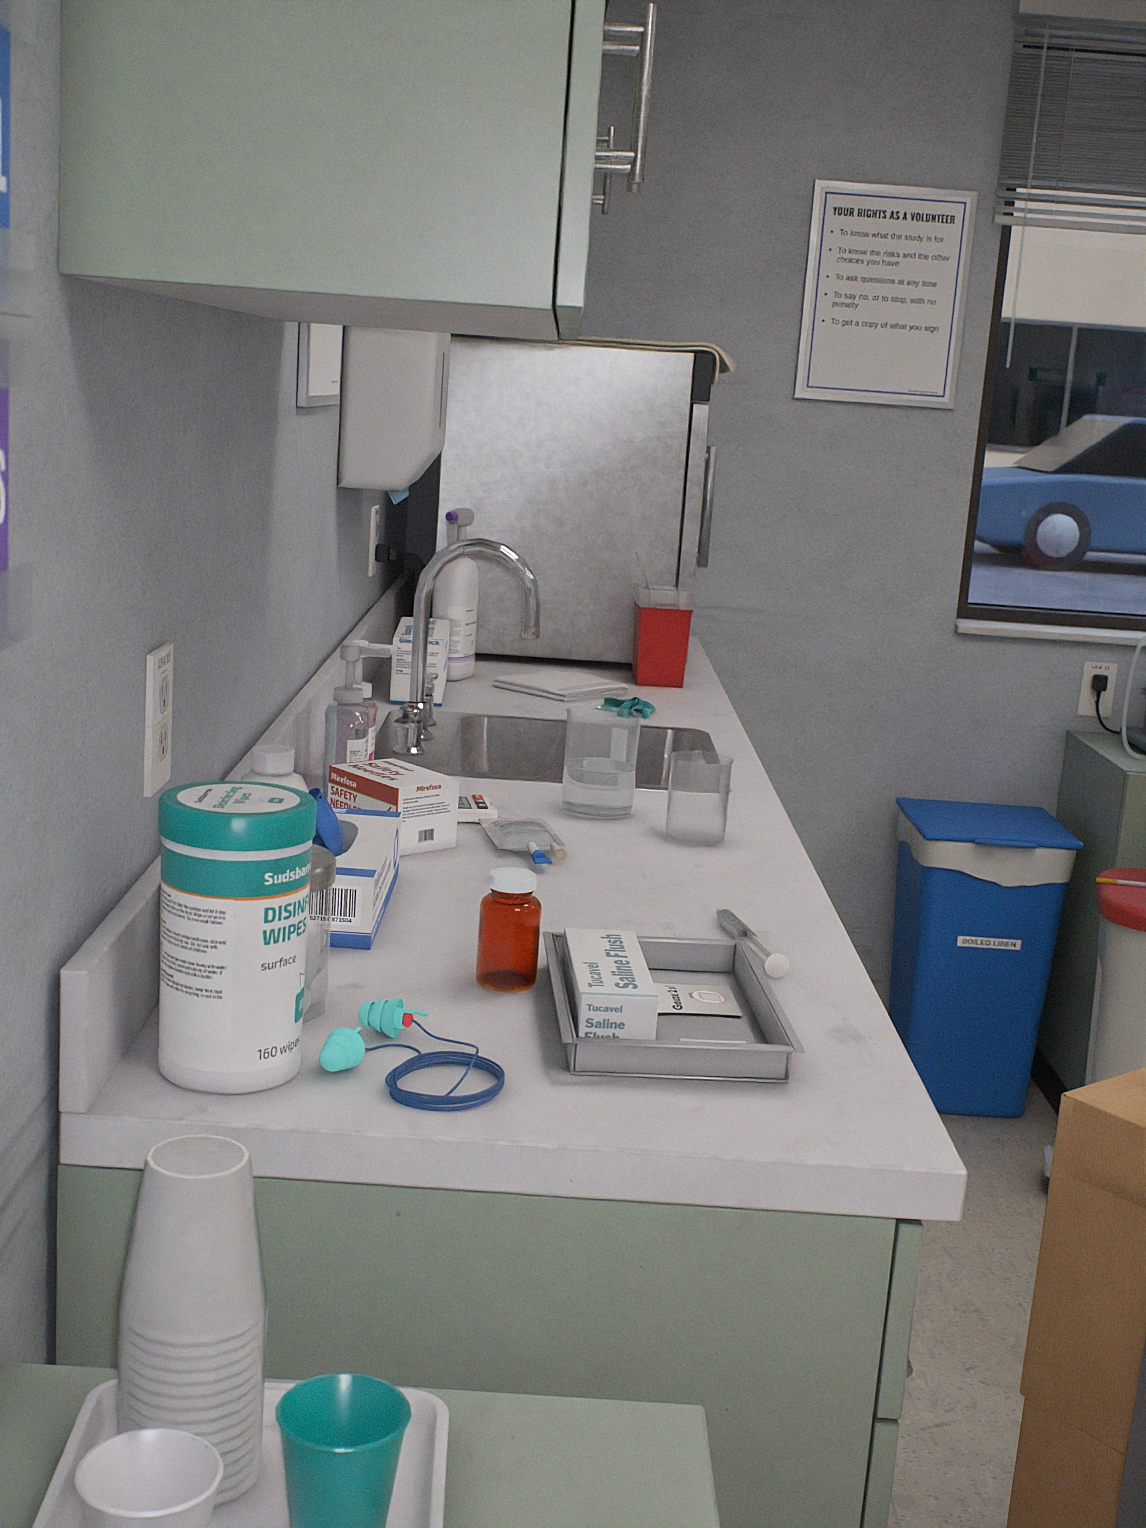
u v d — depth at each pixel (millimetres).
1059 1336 1403
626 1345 1217
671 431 3074
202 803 1210
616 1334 1215
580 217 1071
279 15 1046
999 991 3556
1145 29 3483
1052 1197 1398
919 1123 1265
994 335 3703
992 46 3489
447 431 3073
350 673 2047
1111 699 3757
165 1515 816
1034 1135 3554
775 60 3494
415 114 1058
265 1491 971
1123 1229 1348
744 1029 1418
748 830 2077
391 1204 1194
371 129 1060
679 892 1801
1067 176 3504
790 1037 1331
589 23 1048
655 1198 1194
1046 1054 3753
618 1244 1201
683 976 1535
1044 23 3480
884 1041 1422
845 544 3694
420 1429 1033
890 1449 1236
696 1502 996
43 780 1121
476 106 1057
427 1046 1342
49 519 1095
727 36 3484
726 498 3673
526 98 1056
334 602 2553
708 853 1961
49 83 1034
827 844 3829
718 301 3590
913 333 3592
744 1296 1209
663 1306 1211
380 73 1053
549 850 1925
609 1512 981
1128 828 3377
